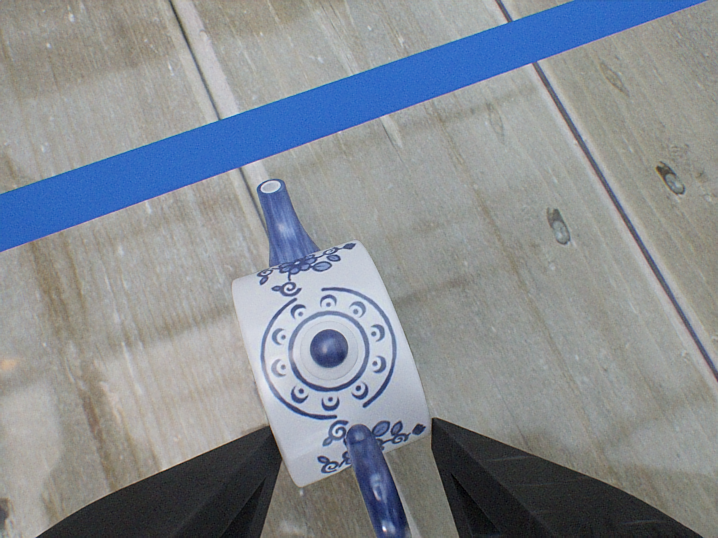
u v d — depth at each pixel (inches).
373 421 4.94
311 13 7.47
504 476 3.61
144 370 6.01
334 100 7.11
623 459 6.12
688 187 7.14
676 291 6.72
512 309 6.51
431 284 6.52
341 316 5.00
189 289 6.30
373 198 6.78
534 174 7.03
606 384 6.34
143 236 6.43
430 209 6.79
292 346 4.88
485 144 7.10
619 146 7.23
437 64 7.38
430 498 5.86
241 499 4.01
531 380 6.29
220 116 6.94
